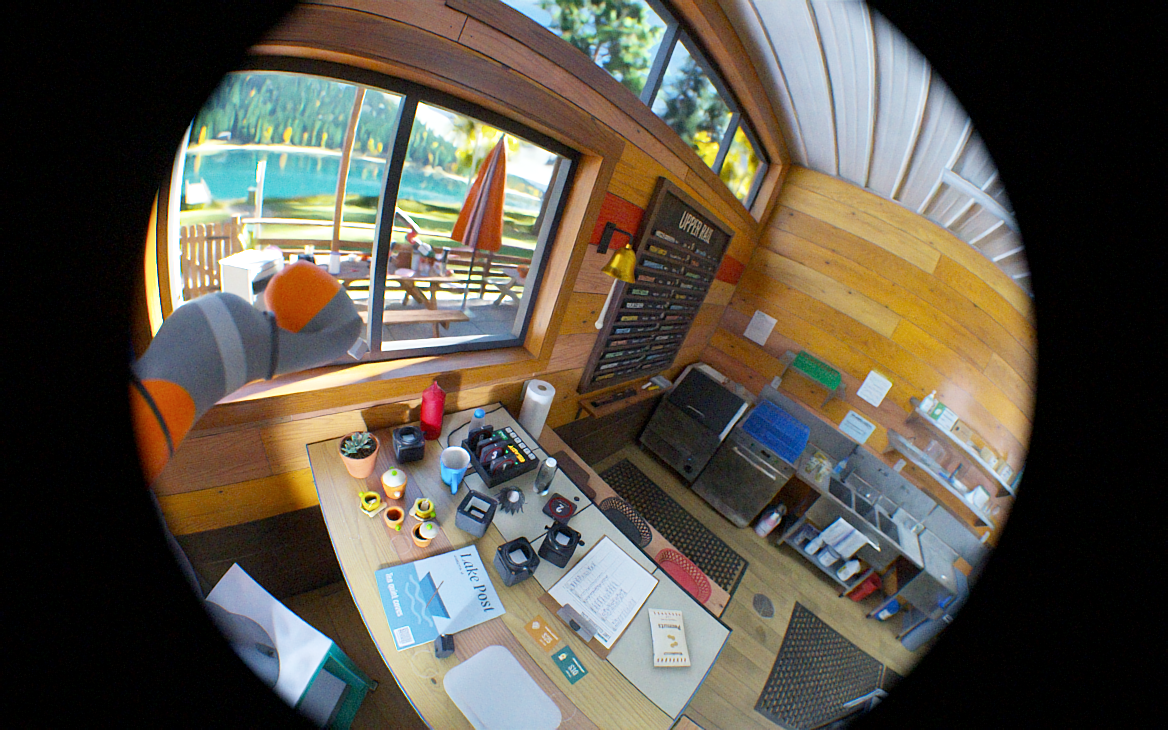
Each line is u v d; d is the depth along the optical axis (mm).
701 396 2760
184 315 209
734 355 3054
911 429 1988
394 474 797
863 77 897
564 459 1424
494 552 798
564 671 569
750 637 1618
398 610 564
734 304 2996
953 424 1575
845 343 2351
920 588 1461
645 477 2807
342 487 775
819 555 2219
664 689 568
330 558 1127
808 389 2604
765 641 1596
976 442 1541
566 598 739
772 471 2274
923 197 1512
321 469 789
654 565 915
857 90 1021
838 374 2339
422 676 460
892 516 2010
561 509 991
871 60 736
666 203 1469
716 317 3001
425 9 464
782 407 2773
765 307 2798
